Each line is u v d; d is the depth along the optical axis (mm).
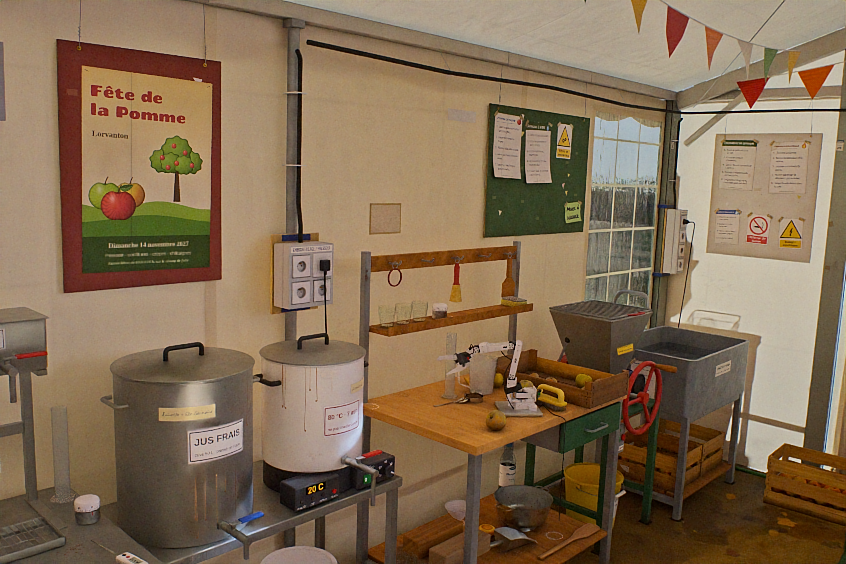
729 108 4417
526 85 3407
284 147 2657
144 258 2305
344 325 2962
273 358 2288
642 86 4309
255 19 2500
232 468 2032
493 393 3065
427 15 2870
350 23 2723
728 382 4053
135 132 2235
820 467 4239
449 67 3209
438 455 3482
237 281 2589
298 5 2552
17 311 1888
